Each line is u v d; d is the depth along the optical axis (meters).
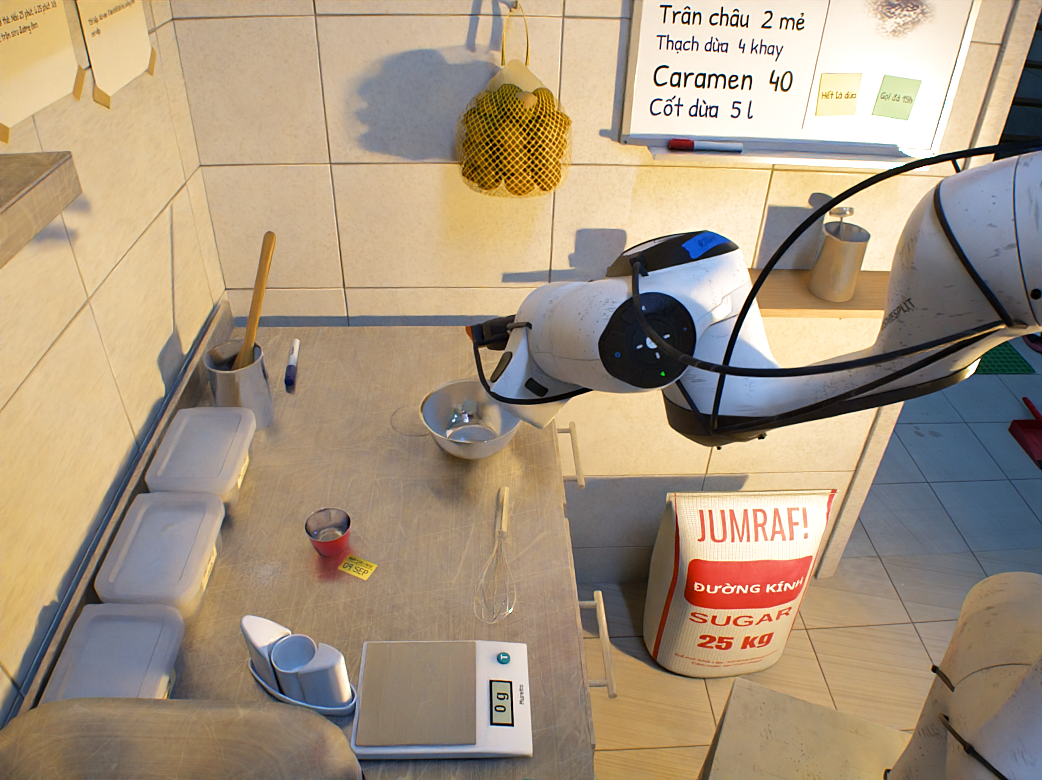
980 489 2.380
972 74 1.286
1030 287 0.412
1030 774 0.457
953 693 0.563
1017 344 3.114
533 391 0.668
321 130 1.305
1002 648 0.546
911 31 1.229
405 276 1.483
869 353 0.525
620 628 1.935
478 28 1.219
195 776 0.495
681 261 0.584
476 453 1.128
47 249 0.842
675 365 0.545
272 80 1.250
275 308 1.510
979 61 1.273
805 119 1.317
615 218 1.431
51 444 0.852
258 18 1.190
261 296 1.170
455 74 1.261
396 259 1.460
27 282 0.802
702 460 1.806
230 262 1.445
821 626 1.947
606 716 1.734
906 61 1.260
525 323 0.643
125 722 0.527
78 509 0.911
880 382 0.485
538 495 1.113
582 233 1.446
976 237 0.424
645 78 1.266
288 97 1.268
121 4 0.992
